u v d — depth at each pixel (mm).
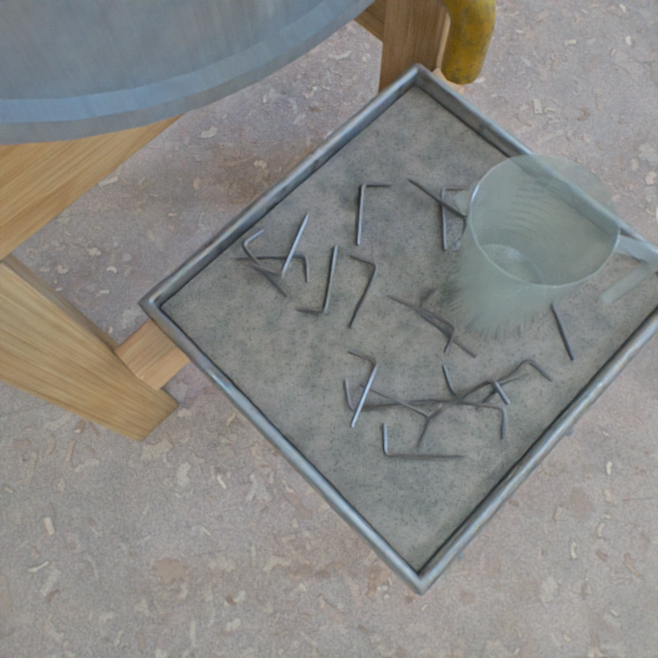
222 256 627
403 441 567
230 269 623
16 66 236
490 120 651
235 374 589
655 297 606
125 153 443
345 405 578
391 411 575
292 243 630
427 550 537
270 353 595
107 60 265
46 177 403
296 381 586
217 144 1062
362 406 577
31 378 562
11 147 366
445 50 312
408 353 593
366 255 625
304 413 576
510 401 577
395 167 656
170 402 878
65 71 254
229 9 298
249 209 623
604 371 569
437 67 746
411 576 514
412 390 581
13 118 239
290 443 575
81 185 433
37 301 488
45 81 250
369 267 621
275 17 327
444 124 671
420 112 677
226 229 616
